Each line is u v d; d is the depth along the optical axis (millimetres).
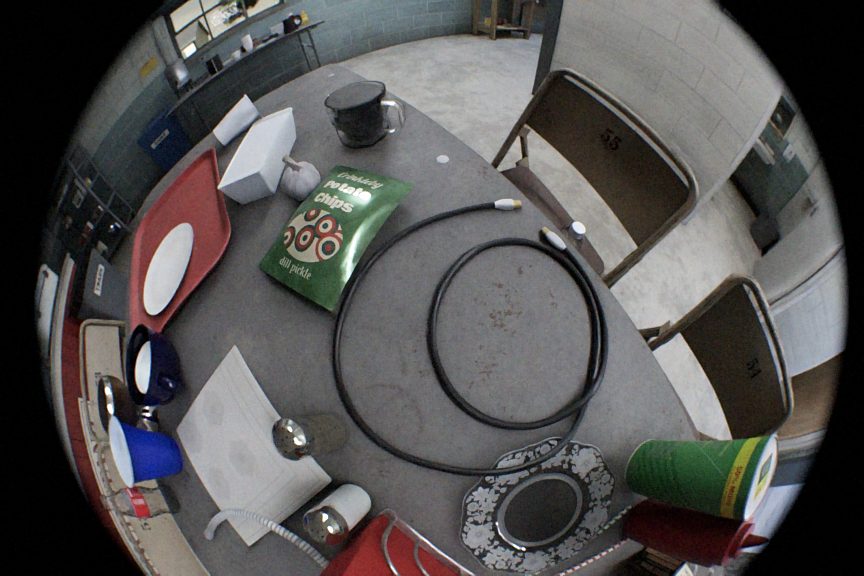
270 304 278
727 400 309
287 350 259
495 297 276
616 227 1189
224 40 937
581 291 277
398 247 298
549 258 291
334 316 272
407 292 280
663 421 219
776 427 155
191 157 437
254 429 224
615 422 226
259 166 287
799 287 407
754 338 243
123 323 428
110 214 979
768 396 202
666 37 454
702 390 868
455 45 2160
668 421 218
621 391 237
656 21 410
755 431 221
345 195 278
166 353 209
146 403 162
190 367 248
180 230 321
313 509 139
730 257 1146
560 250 295
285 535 171
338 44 1852
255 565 152
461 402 235
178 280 290
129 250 1318
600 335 253
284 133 332
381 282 284
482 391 245
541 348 257
